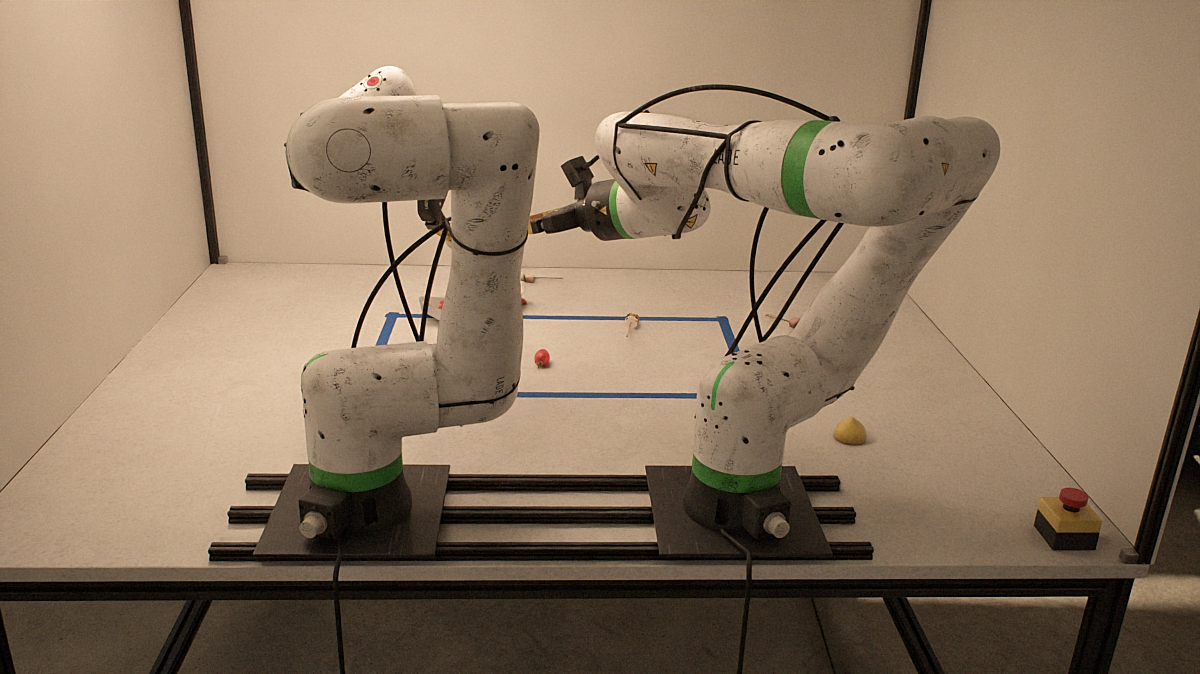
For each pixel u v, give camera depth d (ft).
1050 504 5.207
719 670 8.527
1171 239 4.922
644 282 8.531
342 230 8.565
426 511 5.104
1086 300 5.689
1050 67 6.130
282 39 7.952
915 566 4.987
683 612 9.206
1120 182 5.366
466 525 5.158
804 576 4.974
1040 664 8.741
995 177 6.863
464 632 8.848
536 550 4.879
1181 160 4.852
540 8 7.968
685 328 7.644
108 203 6.550
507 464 5.725
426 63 8.081
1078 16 5.813
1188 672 8.717
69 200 6.014
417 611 9.083
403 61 8.065
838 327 5.009
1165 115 4.982
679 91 4.685
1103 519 5.427
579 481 5.469
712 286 8.502
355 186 3.898
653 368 6.970
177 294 7.796
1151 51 5.104
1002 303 6.735
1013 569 5.026
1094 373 5.597
